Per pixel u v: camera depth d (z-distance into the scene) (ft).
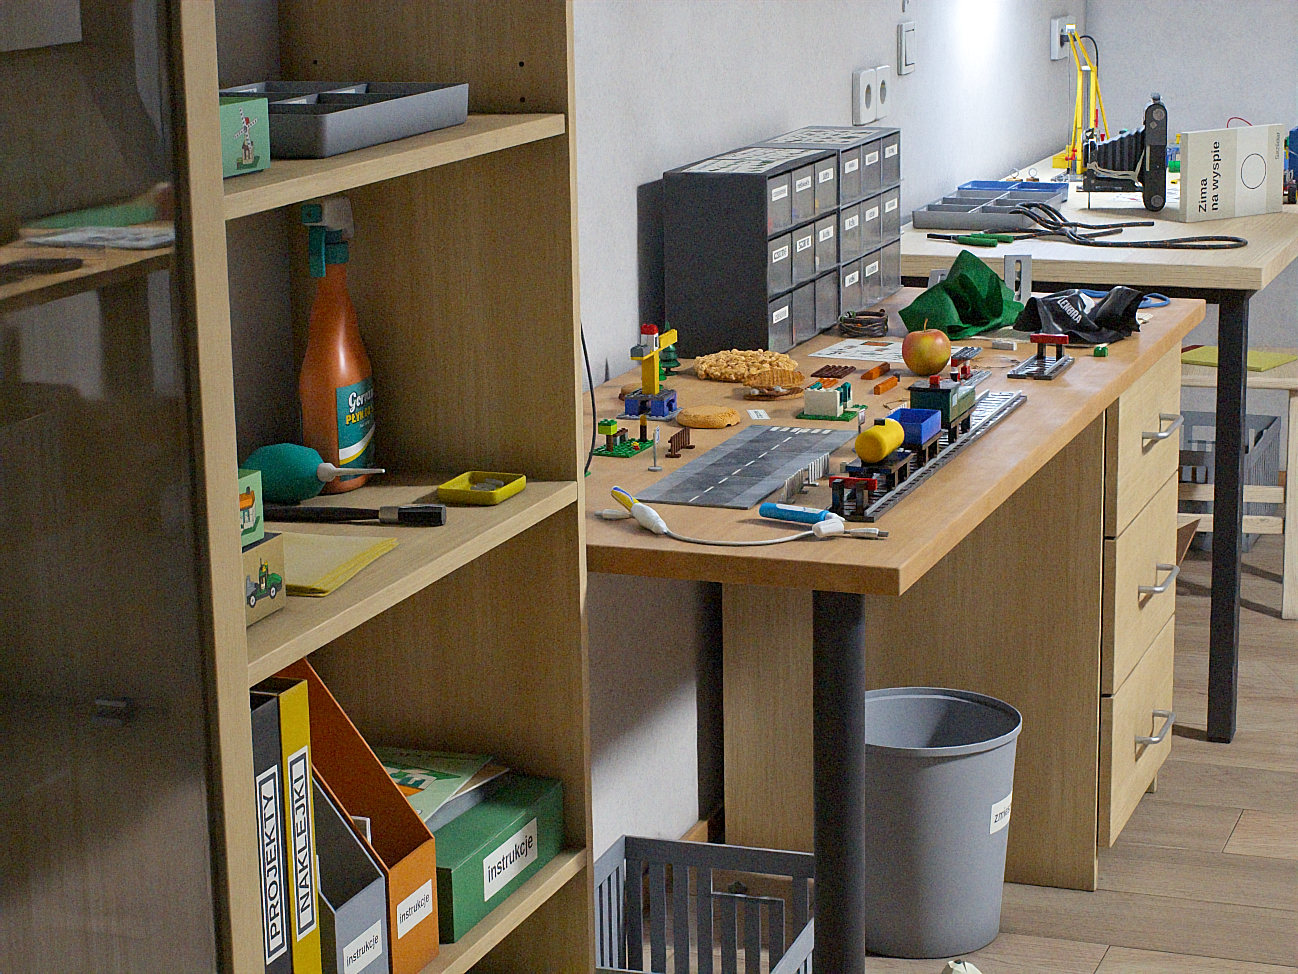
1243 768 13.936
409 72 8.413
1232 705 14.268
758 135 13.146
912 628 12.370
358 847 7.558
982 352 11.826
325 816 7.575
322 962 7.338
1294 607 16.543
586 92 11.127
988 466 9.661
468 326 8.526
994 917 11.754
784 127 13.503
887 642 12.427
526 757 8.779
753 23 12.977
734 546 8.619
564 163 8.297
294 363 8.770
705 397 10.962
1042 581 12.108
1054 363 11.441
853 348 11.961
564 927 8.863
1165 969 11.468
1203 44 19.451
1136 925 11.943
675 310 11.773
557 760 8.741
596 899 10.770
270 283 8.598
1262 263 13.742
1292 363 16.643
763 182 11.511
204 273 5.674
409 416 8.665
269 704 6.842
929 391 9.781
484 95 8.342
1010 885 12.435
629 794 12.091
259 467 8.226
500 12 8.266
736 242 11.609
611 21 11.327
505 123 7.985
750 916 10.952
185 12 5.535
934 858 11.485
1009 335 12.165
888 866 11.534
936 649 12.351
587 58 11.114
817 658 8.669
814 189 12.119
